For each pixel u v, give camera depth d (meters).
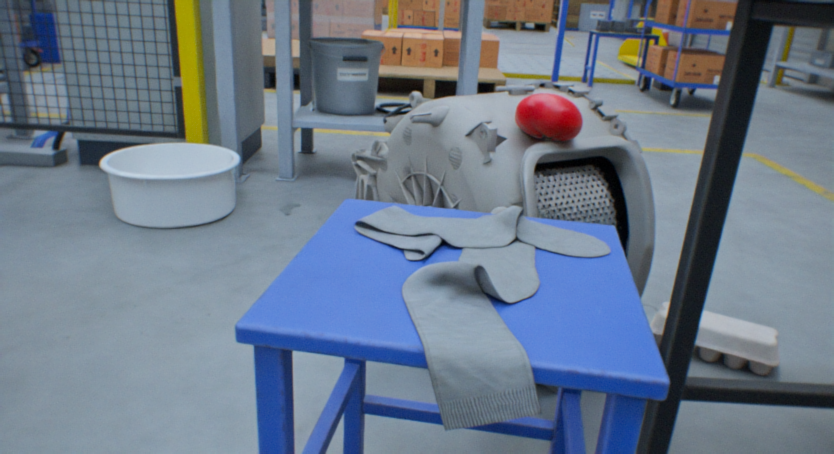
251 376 1.209
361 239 0.657
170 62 2.261
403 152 1.209
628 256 1.131
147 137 2.363
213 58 2.253
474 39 2.172
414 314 0.510
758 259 1.893
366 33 4.586
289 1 2.152
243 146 2.524
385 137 3.108
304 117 2.350
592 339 0.493
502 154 1.022
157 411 1.099
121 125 2.349
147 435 1.041
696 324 0.872
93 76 2.285
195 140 2.235
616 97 4.687
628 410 0.469
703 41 8.579
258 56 2.632
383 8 13.930
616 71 5.867
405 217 0.706
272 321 0.492
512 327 0.503
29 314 1.377
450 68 4.574
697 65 4.230
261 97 2.718
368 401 0.846
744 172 2.840
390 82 4.790
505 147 1.028
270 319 0.495
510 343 0.472
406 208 0.754
